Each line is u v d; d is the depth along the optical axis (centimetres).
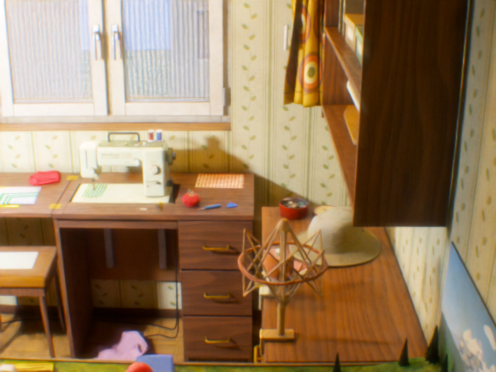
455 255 170.3
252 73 310.9
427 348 180.1
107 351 327.4
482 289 150.5
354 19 215.5
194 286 297.8
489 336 143.2
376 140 171.4
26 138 322.1
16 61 320.5
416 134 170.7
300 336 201.5
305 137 321.7
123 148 293.8
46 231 339.6
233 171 327.9
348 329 204.6
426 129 170.3
